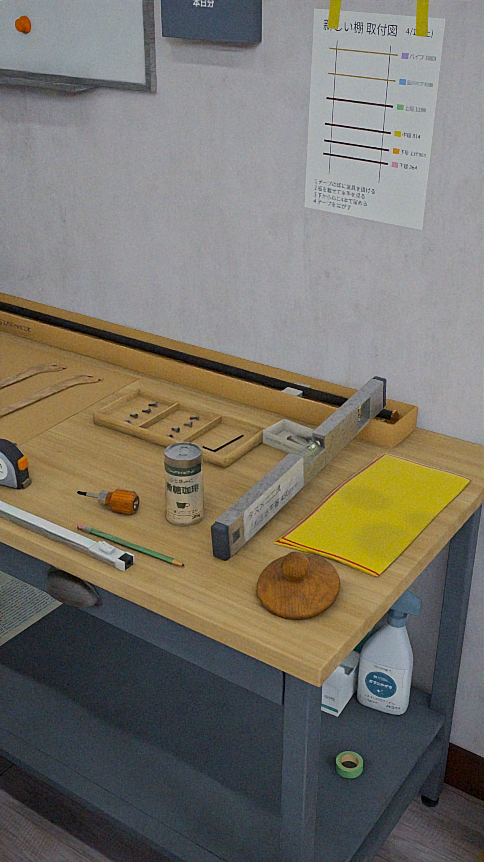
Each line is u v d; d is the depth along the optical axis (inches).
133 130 67.42
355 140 58.08
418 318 60.35
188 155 65.56
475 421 60.88
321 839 58.19
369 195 58.97
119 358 70.65
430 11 52.62
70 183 72.78
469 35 51.93
